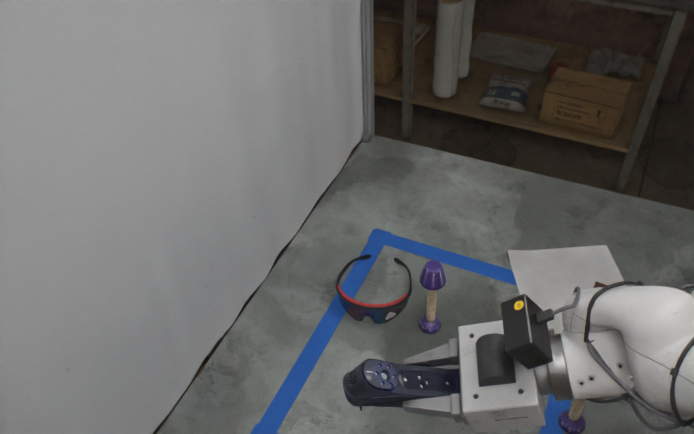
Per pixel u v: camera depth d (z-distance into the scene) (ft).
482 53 9.960
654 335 2.028
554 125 8.669
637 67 9.265
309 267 4.306
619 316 2.142
